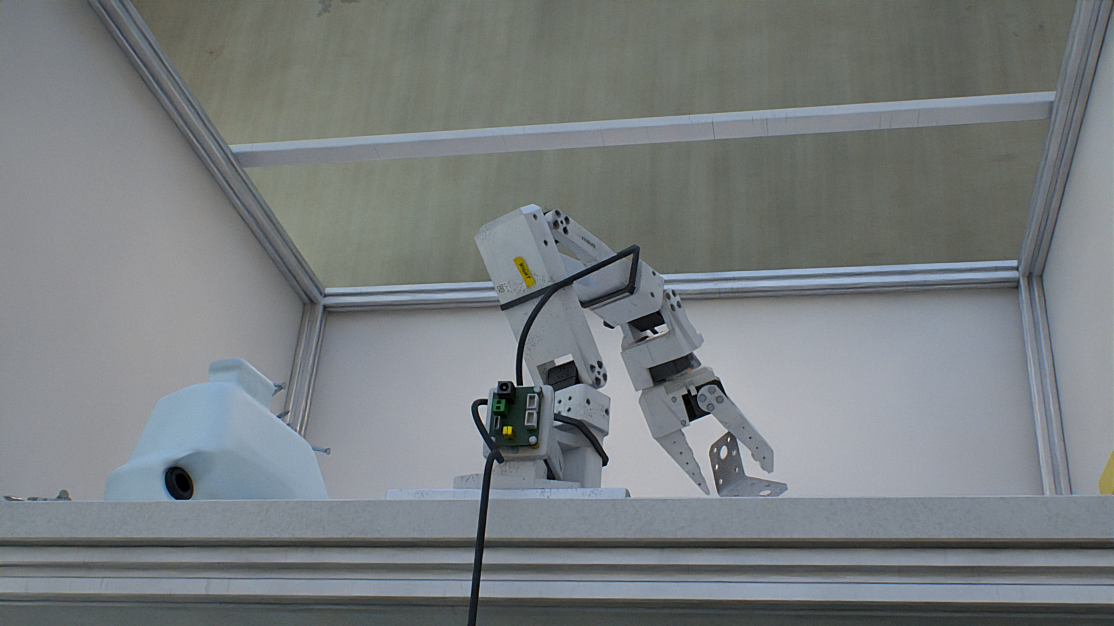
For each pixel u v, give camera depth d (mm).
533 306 926
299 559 790
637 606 746
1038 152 2014
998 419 1749
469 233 2152
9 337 1286
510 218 920
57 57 1385
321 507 794
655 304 1004
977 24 2163
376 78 2373
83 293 1419
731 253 2031
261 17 2516
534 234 912
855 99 2135
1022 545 709
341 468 1905
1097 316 1465
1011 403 1757
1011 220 1963
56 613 981
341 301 2021
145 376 1544
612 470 1820
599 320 1948
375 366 1984
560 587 749
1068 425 1656
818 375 1833
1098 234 1446
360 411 1948
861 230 2006
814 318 1880
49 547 829
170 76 1582
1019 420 1742
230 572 803
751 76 2202
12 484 1283
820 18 2237
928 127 2078
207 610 818
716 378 1034
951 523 714
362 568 786
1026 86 2081
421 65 2367
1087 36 1394
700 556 743
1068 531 700
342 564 784
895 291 1874
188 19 2554
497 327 1977
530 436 815
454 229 2163
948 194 2008
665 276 1930
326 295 2040
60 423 1367
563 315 913
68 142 1400
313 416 1960
